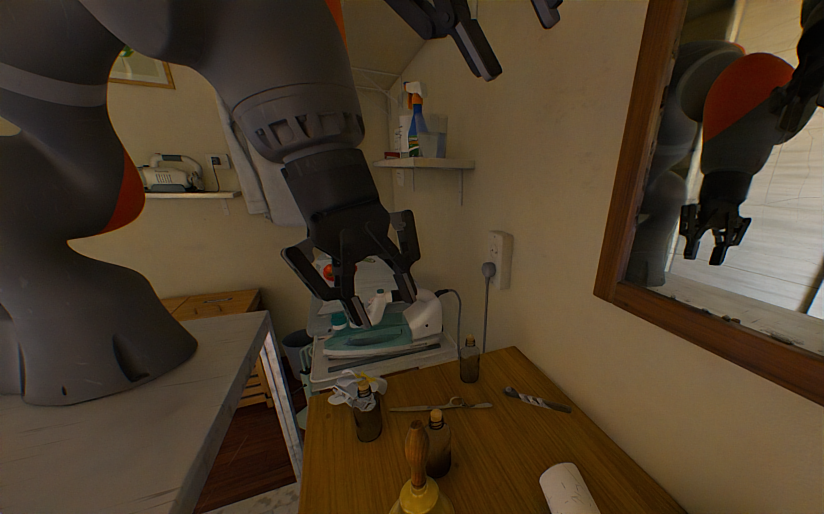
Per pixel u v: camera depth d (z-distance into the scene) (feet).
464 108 2.655
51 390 1.683
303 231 5.897
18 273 1.505
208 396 1.807
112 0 0.571
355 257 0.962
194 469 1.404
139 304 1.908
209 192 4.823
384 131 5.898
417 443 0.952
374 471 1.343
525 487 1.296
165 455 1.436
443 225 3.615
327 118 0.785
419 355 2.422
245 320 2.700
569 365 1.801
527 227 2.011
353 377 2.142
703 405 1.119
